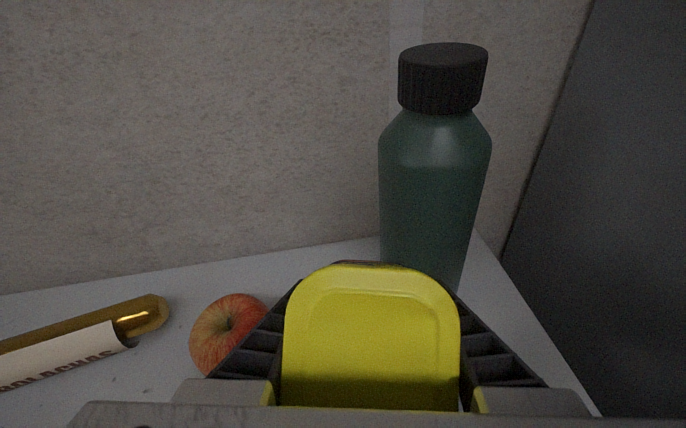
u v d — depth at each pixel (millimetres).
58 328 297
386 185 210
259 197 387
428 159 180
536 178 401
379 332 93
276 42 281
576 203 342
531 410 74
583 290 352
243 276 386
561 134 348
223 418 61
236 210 395
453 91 163
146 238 404
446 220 204
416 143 182
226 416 61
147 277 398
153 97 296
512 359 93
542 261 415
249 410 62
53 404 289
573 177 341
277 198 391
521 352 288
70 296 385
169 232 402
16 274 413
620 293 305
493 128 369
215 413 62
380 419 59
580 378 378
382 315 93
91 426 60
